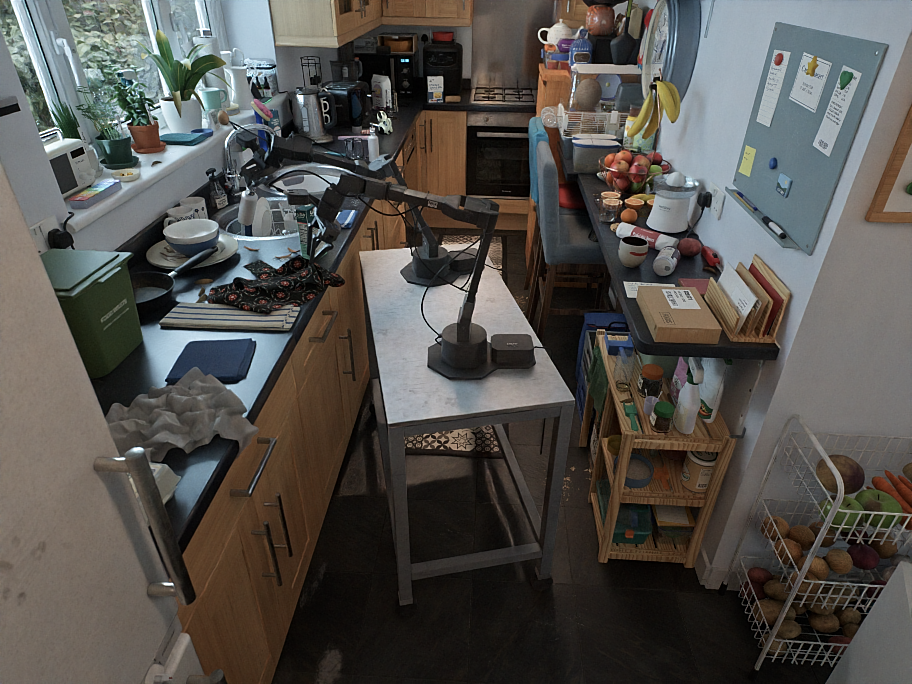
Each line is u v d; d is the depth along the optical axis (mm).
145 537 832
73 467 680
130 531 796
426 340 1740
